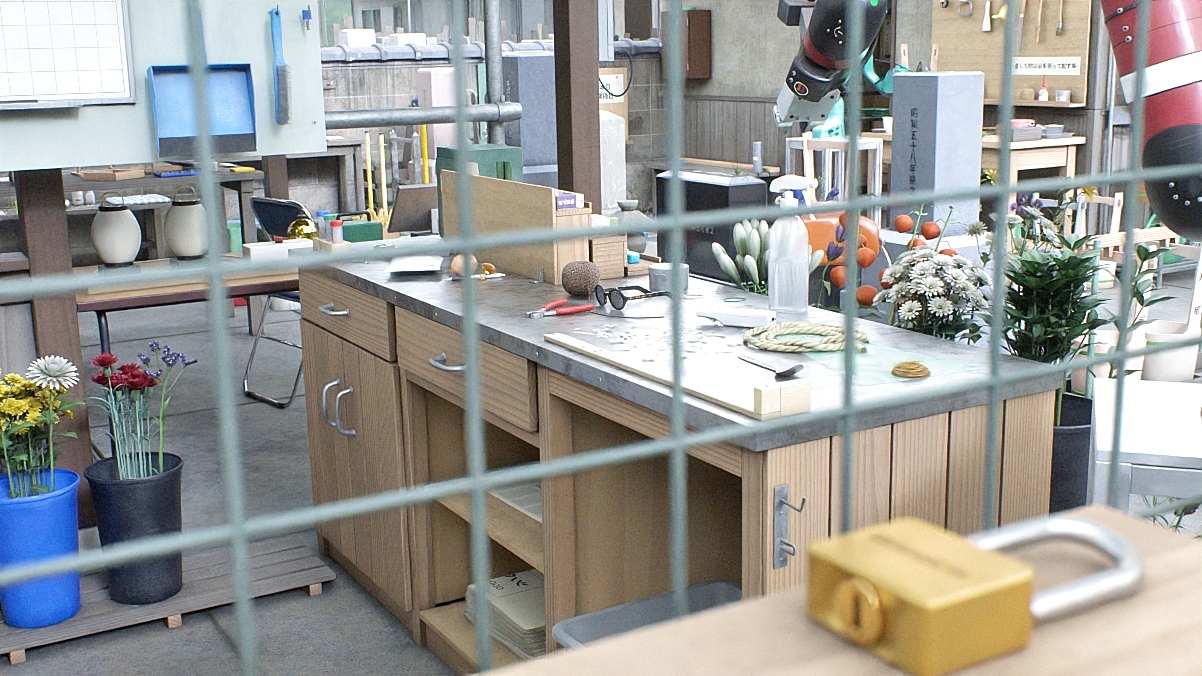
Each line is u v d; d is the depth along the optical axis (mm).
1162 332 4482
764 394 1829
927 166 4948
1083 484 2238
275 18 3333
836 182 8044
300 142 3486
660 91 10854
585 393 2247
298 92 3460
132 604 3263
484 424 3102
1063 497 2235
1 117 3116
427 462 3026
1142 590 346
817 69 1880
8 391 3081
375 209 9431
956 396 1983
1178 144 1475
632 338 2369
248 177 6373
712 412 1885
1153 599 341
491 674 308
